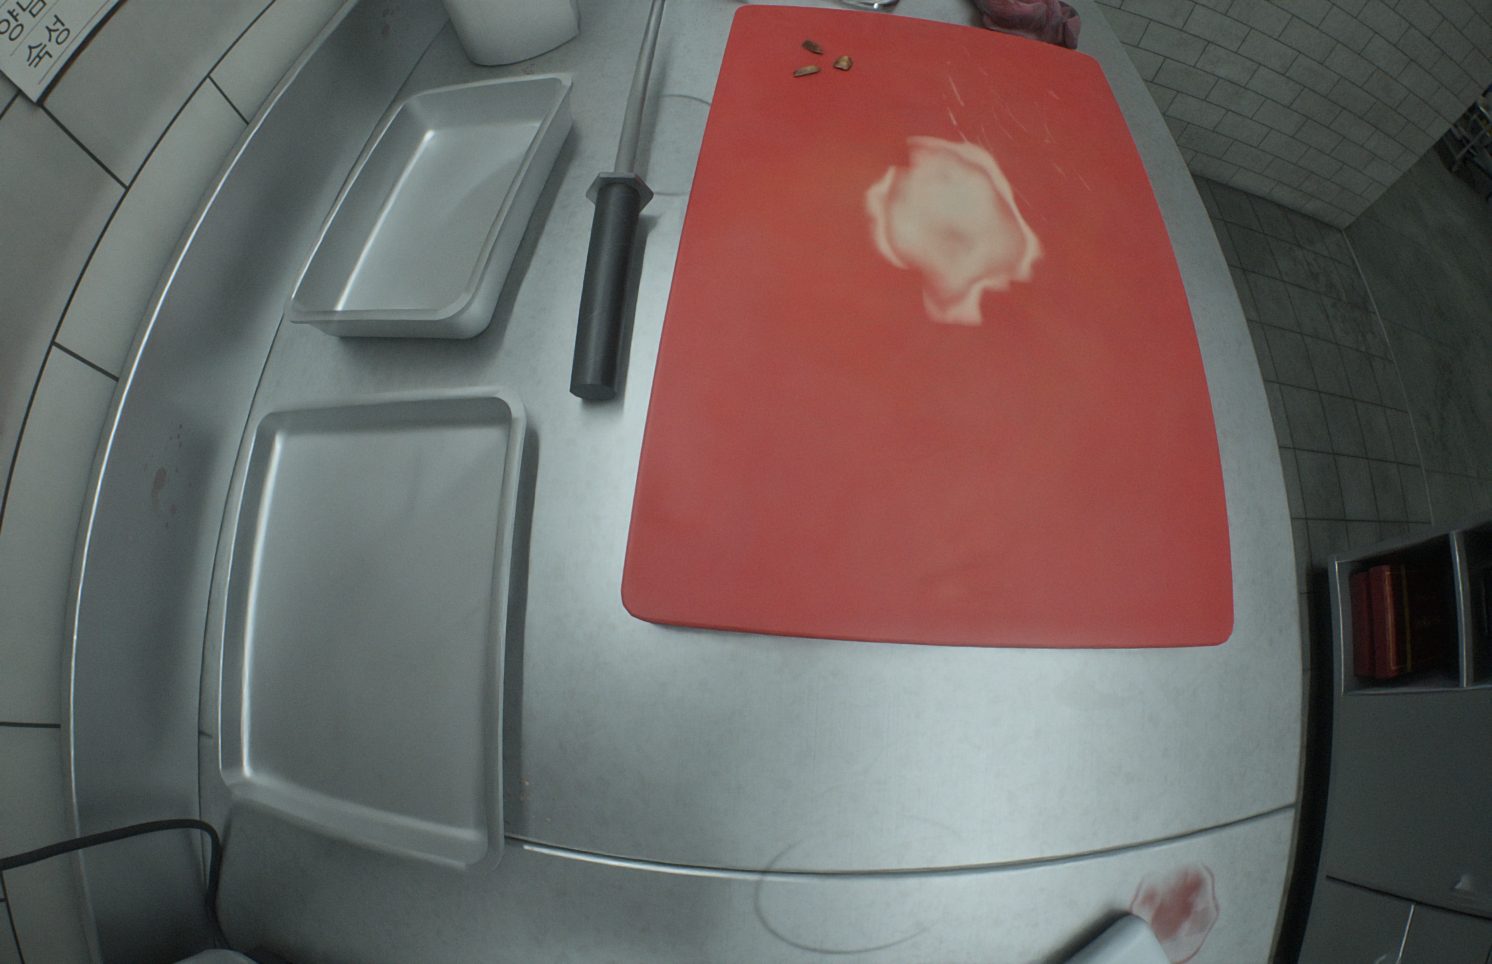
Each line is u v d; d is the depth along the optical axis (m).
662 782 0.236
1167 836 0.219
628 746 0.241
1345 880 0.672
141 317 0.205
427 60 0.393
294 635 0.250
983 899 0.216
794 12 0.353
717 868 0.227
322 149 0.312
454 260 0.314
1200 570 0.233
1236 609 0.250
